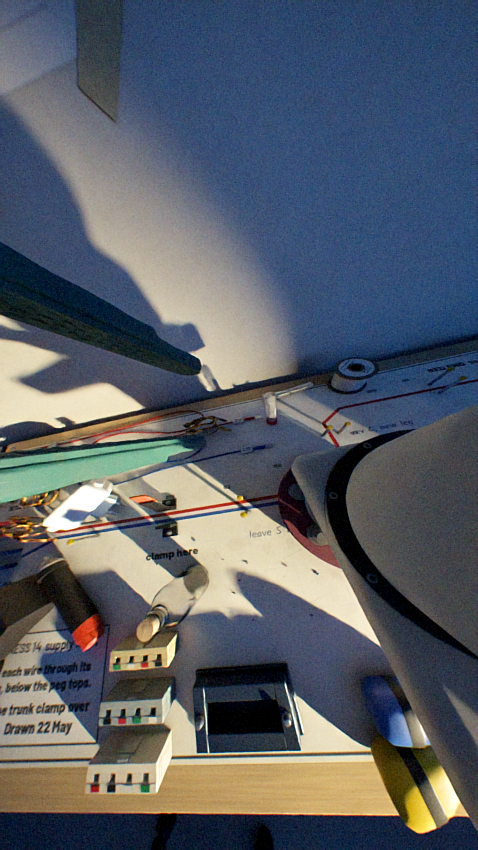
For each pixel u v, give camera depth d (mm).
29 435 459
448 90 121
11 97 103
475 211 182
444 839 493
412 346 364
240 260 190
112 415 431
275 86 112
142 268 184
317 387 352
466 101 126
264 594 214
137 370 311
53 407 369
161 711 169
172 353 89
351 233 183
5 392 311
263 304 237
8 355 249
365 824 523
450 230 194
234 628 204
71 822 615
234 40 99
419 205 172
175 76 105
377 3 96
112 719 172
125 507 301
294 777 152
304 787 149
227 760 162
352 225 178
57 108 108
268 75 108
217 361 320
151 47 97
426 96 122
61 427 447
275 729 157
